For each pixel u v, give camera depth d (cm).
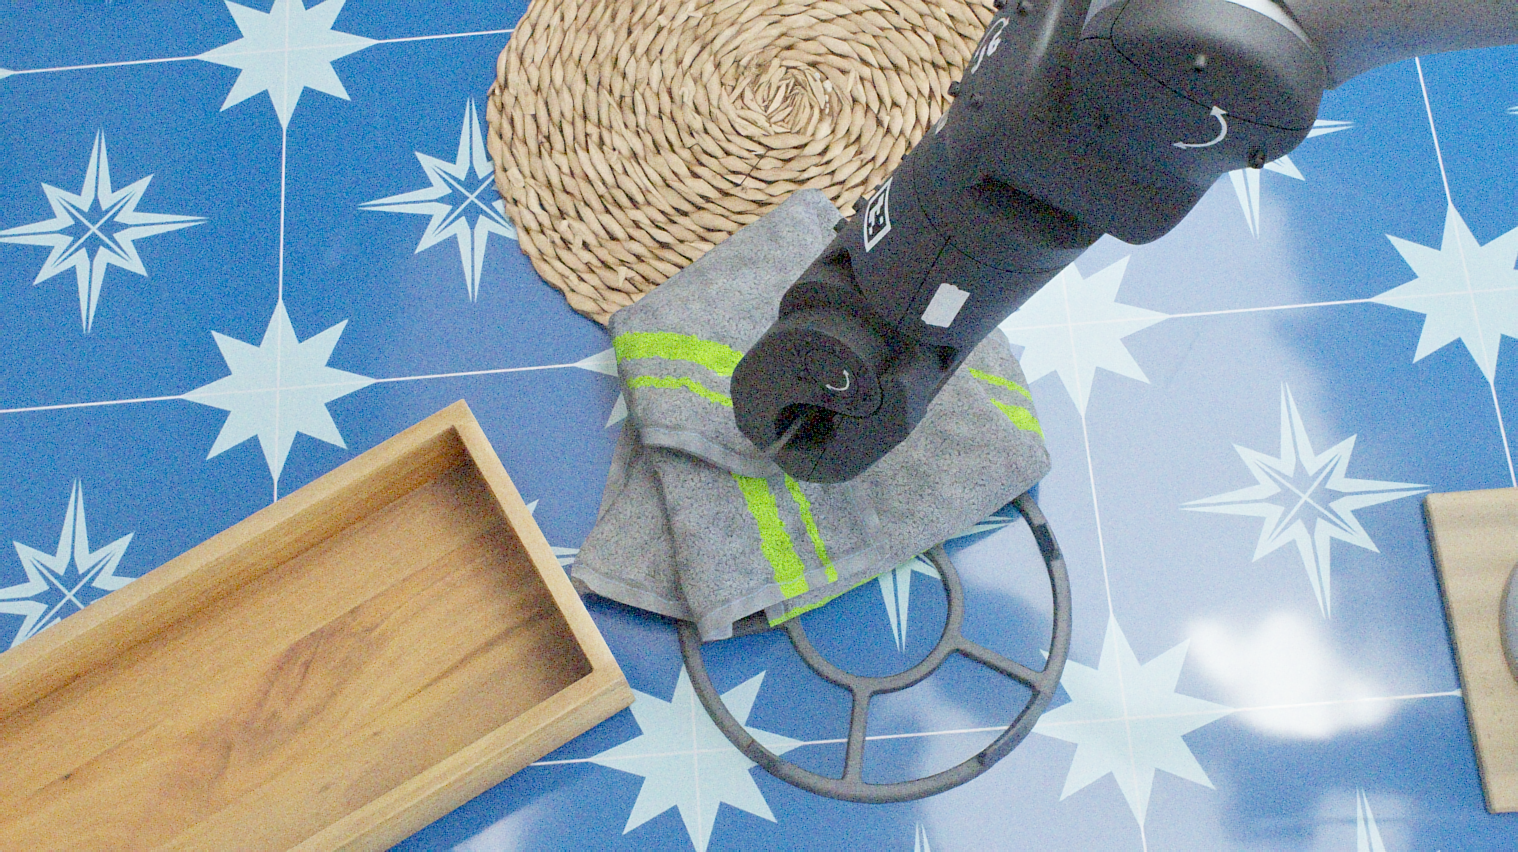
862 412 67.1
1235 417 85.2
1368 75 91.2
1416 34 44.4
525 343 88.2
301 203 91.5
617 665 77.0
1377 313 86.7
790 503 81.1
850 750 80.0
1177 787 79.3
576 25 93.9
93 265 90.8
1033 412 84.1
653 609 81.3
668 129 91.3
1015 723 79.5
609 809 80.1
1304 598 82.0
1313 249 88.0
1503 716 78.9
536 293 89.1
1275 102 46.1
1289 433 84.8
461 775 75.8
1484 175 89.0
